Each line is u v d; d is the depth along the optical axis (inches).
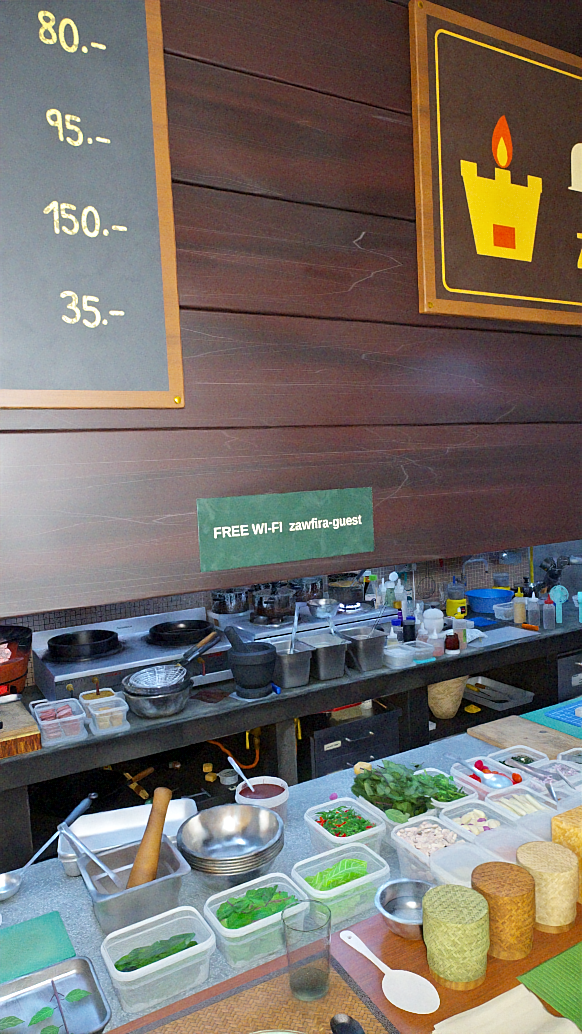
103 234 31.06
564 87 44.94
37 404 30.02
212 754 129.47
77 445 30.40
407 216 40.07
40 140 29.61
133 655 118.45
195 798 112.21
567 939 43.53
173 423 33.73
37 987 44.50
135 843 54.22
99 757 99.24
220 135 34.27
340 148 37.67
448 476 40.87
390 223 39.50
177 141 33.22
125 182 31.44
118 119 31.17
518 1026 36.63
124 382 31.81
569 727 81.89
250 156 35.11
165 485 32.44
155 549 32.33
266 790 64.80
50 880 56.60
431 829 55.42
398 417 40.37
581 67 45.66
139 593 32.05
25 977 44.33
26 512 29.49
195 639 125.05
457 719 140.90
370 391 39.32
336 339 38.07
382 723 128.31
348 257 38.22
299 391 37.07
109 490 31.17
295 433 35.71
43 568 29.92
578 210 46.08
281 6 35.59
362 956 42.93
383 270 39.40
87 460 30.64
